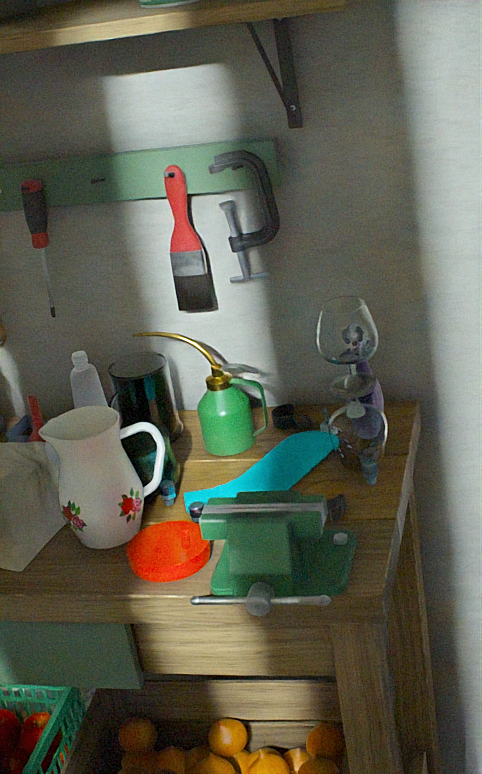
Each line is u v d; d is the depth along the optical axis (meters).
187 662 1.643
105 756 2.127
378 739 1.628
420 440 1.962
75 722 2.148
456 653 2.141
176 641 1.630
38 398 2.070
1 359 2.050
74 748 1.995
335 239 1.836
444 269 1.823
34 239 1.857
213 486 1.773
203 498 1.738
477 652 2.131
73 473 1.615
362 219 1.813
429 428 1.949
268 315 1.915
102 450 1.603
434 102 1.711
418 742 2.142
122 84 1.790
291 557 1.430
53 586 1.602
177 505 1.741
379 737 1.626
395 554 1.595
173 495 1.736
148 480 1.738
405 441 1.803
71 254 1.934
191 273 1.843
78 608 1.585
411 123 1.732
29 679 1.691
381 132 1.747
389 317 1.876
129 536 1.666
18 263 1.960
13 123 1.851
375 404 1.791
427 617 2.117
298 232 1.843
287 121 1.767
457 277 1.824
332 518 1.639
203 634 1.615
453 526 2.023
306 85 1.737
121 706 2.156
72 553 1.668
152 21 1.479
